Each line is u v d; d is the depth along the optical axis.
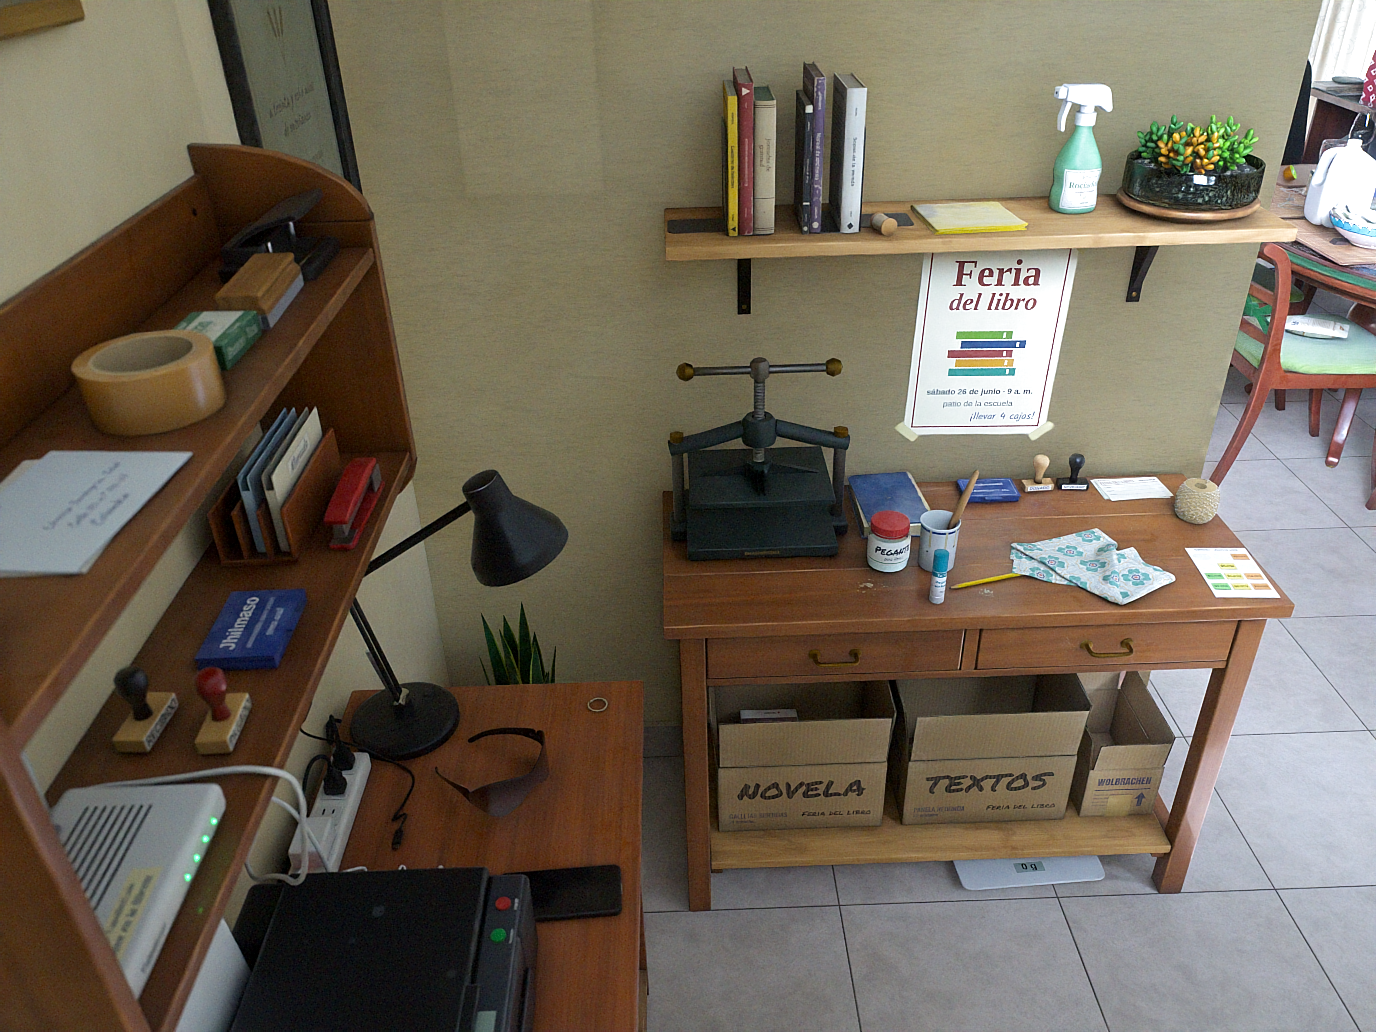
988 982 2.019
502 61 1.747
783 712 2.276
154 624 1.085
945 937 2.105
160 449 0.824
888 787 2.259
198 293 1.130
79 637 0.624
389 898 1.140
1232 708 1.918
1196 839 2.094
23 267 0.887
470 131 1.802
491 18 1.713
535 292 1.951
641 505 2.191
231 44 1.284
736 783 2.095
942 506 2.071
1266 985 2.000
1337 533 3.303
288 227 1.213
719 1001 1.999
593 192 1.860
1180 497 1.990
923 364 2.042
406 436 1.386
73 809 0.829
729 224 1.706
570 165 1.835
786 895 2.199
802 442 2.125
